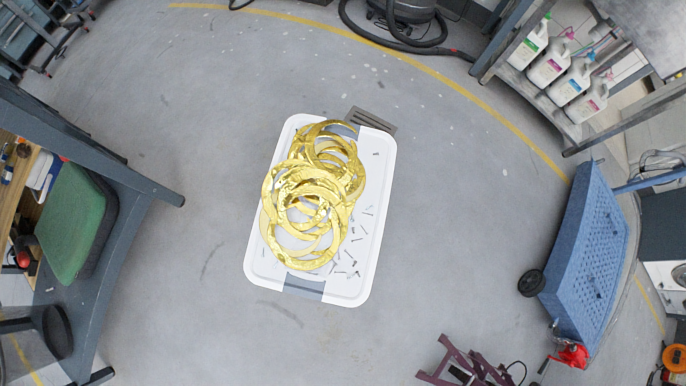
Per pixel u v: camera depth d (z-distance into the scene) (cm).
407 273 74.0
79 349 49.6
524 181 77.9
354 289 50.2
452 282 73.7
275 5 87.4
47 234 43.7
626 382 65.3
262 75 81.6
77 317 50.8
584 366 51.2
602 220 58.6
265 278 50.0
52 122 37.5
